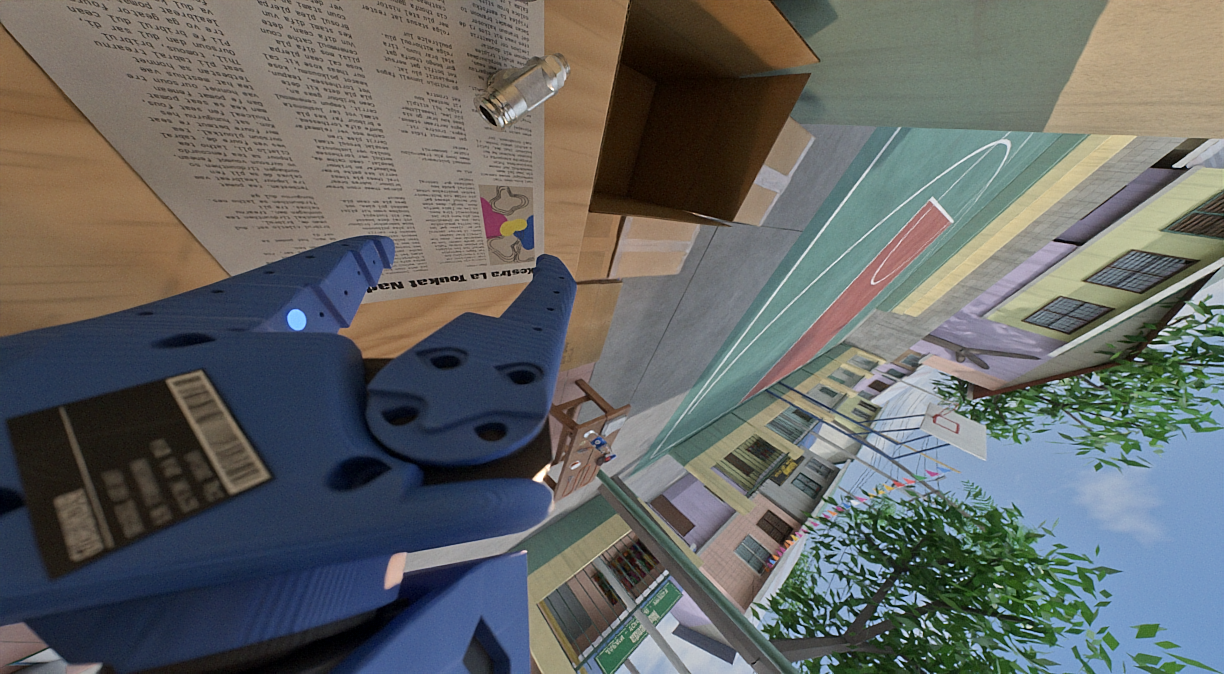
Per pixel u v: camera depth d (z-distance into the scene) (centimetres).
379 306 24.5
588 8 19.2
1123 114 50.6
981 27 37.7
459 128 19.6
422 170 20.0
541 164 24.0
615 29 20.8
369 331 25.4
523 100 17.2
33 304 14.9
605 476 249.4
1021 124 61.9
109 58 11.9
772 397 880.8
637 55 50.9
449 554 282.1
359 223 20.0
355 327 24.5
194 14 12.3
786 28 37.2
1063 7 32.4
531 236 27.9
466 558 322.6
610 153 66.3
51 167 12.8
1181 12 30.2
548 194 26.2
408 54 16.2
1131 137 748.8
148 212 15.0
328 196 18.2
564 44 19.8
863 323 1310.3
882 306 1124.4
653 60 51.6
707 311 236.6
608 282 133.2
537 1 17.6
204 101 13.7
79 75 11.8
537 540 434.2
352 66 15.4
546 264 9.1
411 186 20.2
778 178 79.0
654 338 215.2
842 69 54.7
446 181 21.2
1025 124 61.6
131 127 13.2
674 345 245.8
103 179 13.7
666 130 63.4
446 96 18.2
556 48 19.7
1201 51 34.5
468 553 314.3
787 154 74.3
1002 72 45.9
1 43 10.7
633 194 74.8
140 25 11.8
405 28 15.6
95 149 13.1
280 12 13.3
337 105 16.0
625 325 180.0
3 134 11.8
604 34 20.6
